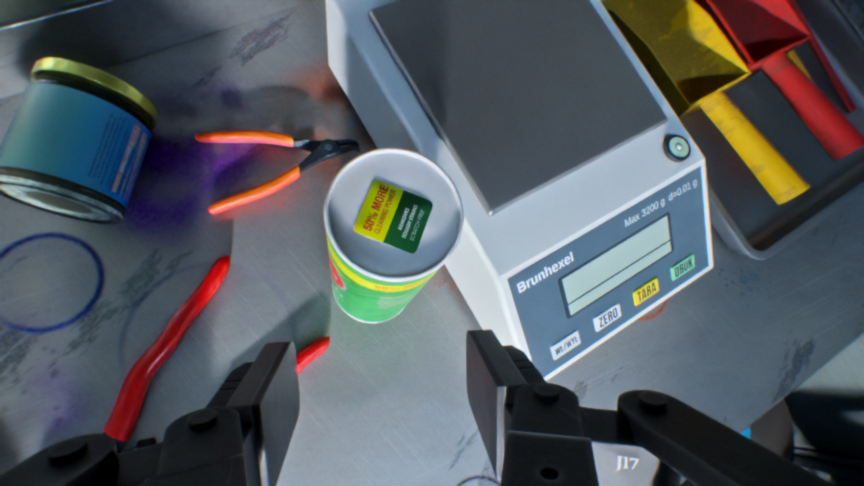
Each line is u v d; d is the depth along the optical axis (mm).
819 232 496
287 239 387
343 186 223
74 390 334
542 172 328
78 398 333
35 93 307
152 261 363
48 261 350
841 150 455
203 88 403
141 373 331
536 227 326
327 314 380
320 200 400
